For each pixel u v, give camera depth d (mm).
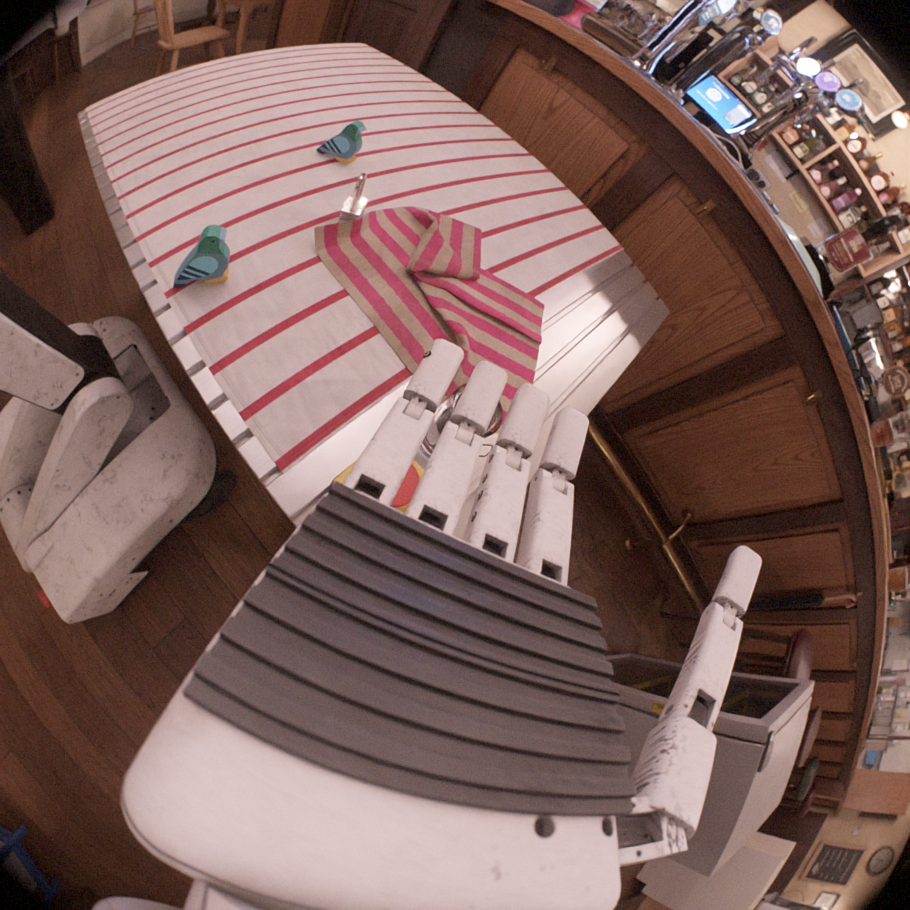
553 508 121
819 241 1267
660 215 737
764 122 471
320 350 354
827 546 836
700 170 569
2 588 481
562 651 66
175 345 291
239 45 857
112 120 256
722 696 73
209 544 865
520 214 544
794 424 779
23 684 428
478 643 61
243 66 393
